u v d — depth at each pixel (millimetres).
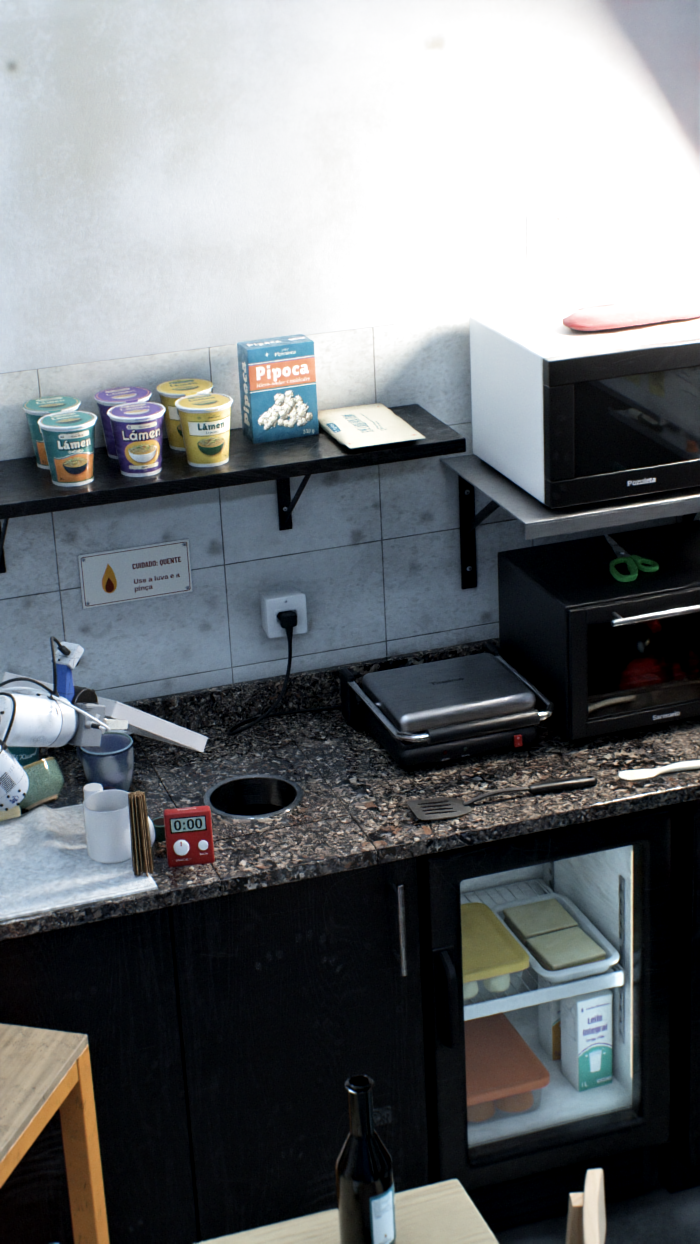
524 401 3655
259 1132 3630
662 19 3816
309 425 3737
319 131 3677
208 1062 3550
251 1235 2341
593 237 3908
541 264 3896
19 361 3638
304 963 3548
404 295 3828
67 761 3848
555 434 3575
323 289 3774
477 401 3866
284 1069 3604
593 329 3666
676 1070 3948
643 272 3969
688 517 4167
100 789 3521
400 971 3569
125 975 3443
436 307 3856
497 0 3704
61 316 3636
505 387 3727
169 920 3437
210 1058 3549
